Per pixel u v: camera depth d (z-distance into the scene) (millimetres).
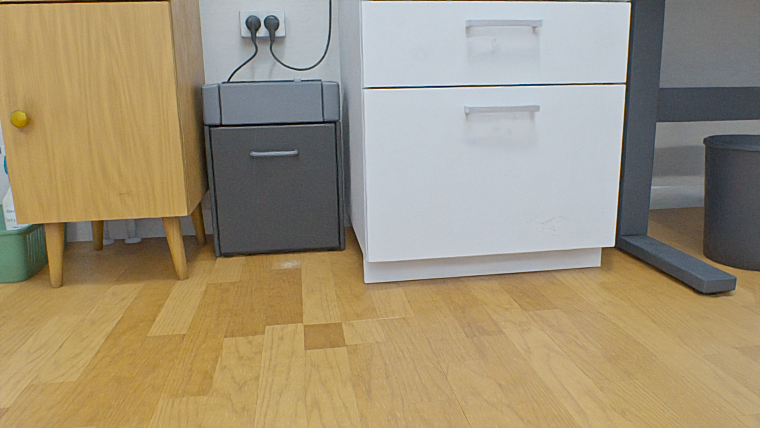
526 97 1128
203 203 1612
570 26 1110
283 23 1496
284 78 1571
